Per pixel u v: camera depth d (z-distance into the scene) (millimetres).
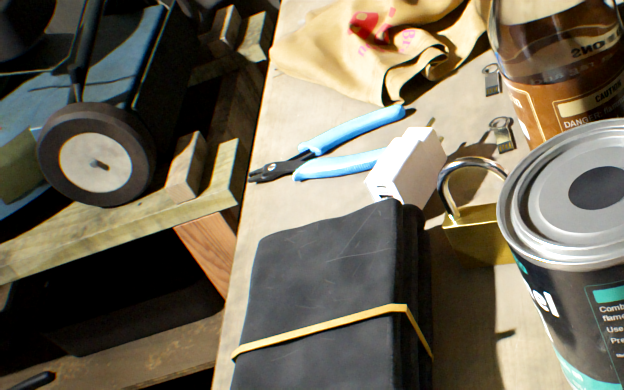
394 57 856
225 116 1747
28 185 1534
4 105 1605
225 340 674
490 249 635
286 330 585
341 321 570
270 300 610
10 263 1535
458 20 899
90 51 1425
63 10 2016
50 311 1924
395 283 589
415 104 827
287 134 857
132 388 1813
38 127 1505
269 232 754
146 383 1808
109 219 1533
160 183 1566
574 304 468
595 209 471
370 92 844
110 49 1678
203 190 1506
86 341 1880
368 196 748
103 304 2023
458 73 843
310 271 619
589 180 489
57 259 1541
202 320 1884
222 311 1886
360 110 848
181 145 1558
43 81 1625
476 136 763
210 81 2173
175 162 1523
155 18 1748
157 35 1720
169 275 2025
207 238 1549
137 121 1484
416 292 603
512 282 629
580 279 453
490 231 623
